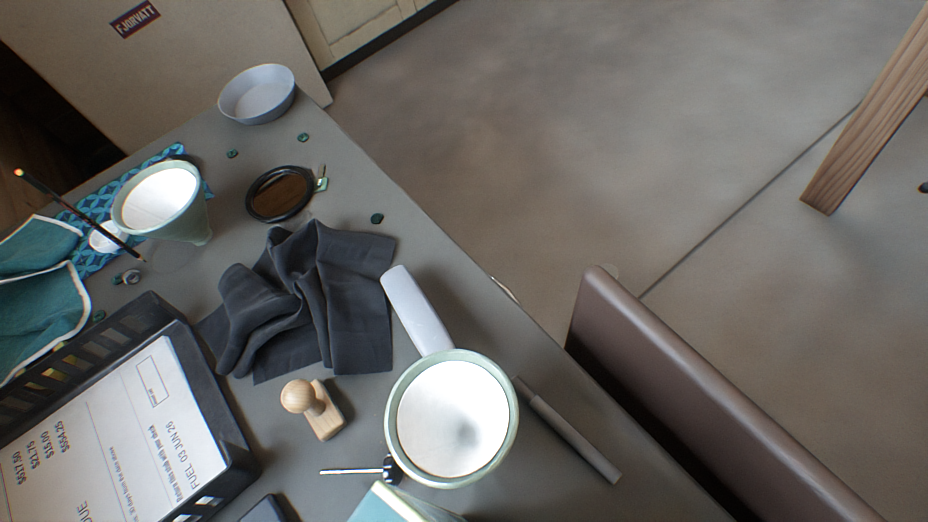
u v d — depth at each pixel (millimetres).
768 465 401
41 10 1235
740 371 1205
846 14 1772
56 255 699
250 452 514
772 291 1295
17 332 652
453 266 604
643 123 1663
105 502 517
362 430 518
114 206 618
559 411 496
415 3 2002
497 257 1485
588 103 1753
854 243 1326
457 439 484
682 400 458
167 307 584
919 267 1265
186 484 513
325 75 2029
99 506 516
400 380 438
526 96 1823
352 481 493
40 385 566
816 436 1108
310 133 773
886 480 1046
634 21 1941
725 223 1419
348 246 614
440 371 453
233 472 465
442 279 597
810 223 1377
